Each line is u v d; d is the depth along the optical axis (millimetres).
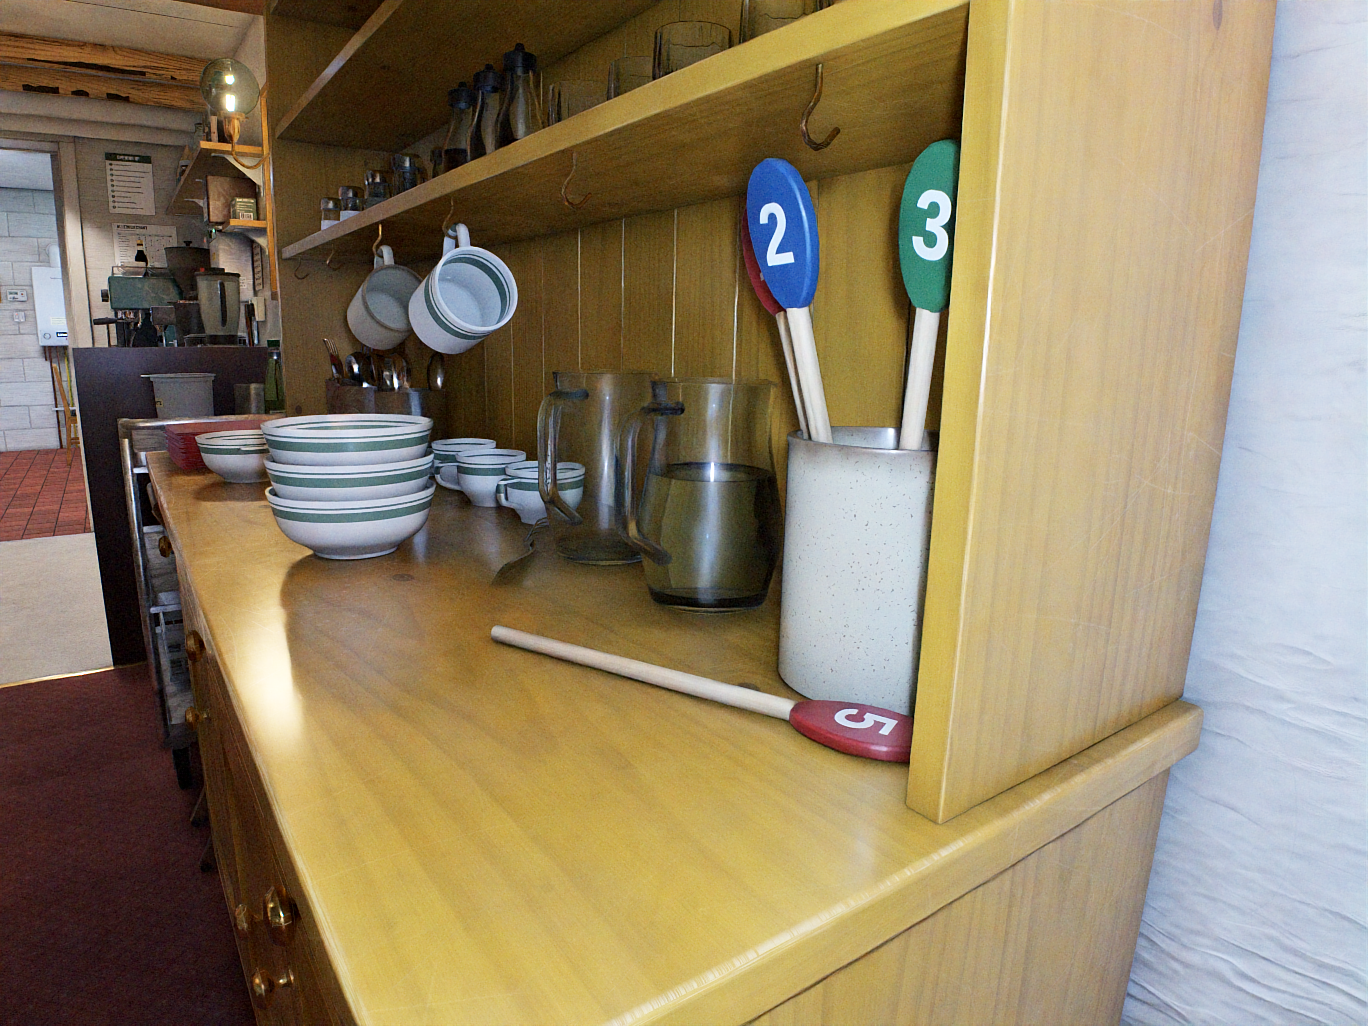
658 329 894
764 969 283
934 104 451
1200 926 506
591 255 994
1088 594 397
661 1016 258
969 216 313
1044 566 368
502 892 310
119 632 2707
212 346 2784
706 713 466
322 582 694
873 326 649
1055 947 455
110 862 1696
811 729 430
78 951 1436
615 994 261
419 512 773
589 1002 258
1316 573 434
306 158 1460
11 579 3630
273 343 2082
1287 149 422
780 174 410
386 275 993
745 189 729
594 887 314
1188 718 469
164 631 2155
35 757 2105
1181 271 394
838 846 343
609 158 613
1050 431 350
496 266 793
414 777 390
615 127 524
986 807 373
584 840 344
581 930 290
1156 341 391
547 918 296
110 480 2614
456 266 805
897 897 323
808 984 300
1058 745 408
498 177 692
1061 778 399
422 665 524
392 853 331
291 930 443
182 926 1519
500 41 946
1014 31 291
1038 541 361
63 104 3608
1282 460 442
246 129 3045
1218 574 476
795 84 424
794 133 526
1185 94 368
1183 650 479
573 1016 252
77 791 1958
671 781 393
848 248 661
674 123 509
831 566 459
